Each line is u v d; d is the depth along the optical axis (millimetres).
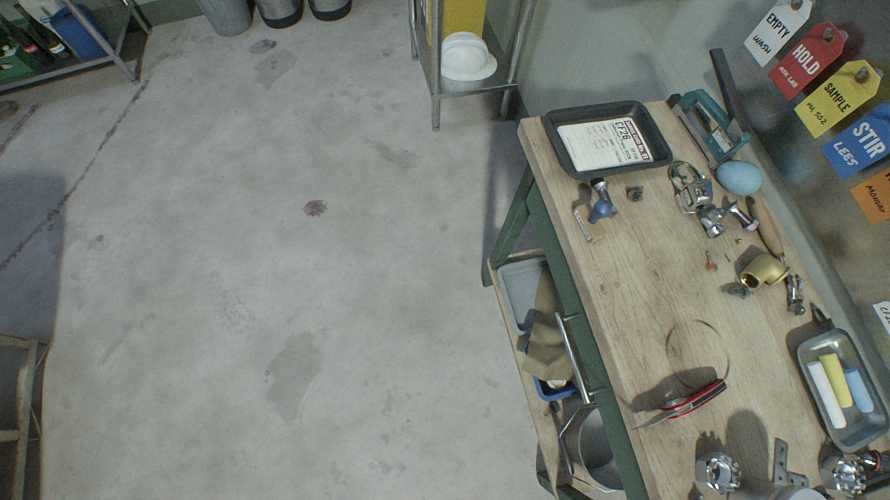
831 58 436
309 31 2031
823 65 449
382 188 1643
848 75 421
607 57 1006
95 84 1841
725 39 635
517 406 1322
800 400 485
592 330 551
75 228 1500
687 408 443
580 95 1194
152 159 1656
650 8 799
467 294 1476
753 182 570
